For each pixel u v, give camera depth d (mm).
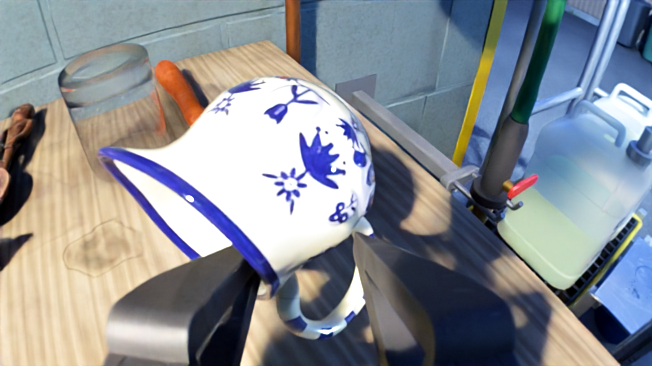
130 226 249
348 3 545
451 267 230
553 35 296
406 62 686
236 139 116
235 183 108
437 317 70
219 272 95
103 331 188
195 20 445
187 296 78
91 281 213
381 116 602
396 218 261
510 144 384
